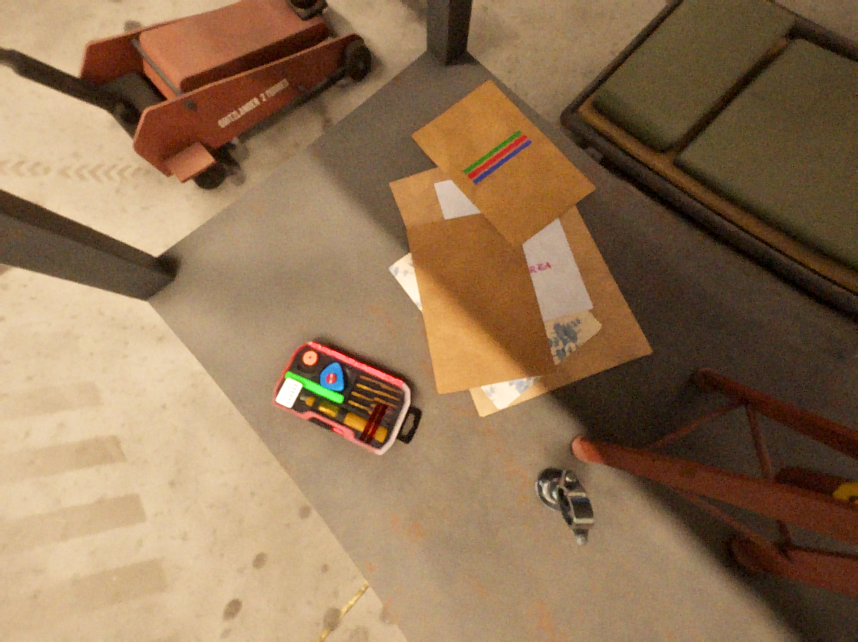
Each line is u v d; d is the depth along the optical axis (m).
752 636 0.386
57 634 0.575
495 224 0.481
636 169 0.654
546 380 0.438
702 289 0.466
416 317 0.459
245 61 0.661
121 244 0.425
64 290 0.691
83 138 0.764
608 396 0.435
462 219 0.485
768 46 0.663
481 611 0.386
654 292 0.465
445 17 0.487
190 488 0.612
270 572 0.583
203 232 0.487
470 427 0.427
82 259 0.372
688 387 0.438
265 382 0.441
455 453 0.421
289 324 0.457
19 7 0.825
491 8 0.841
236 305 0.463
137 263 0.418
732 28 0.671
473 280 0.465
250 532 0.596
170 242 0.714
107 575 0.588
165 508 0.606
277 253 0.480
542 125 0.524
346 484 0.413
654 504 0.409
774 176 0.627
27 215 0.328
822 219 0.609
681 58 0.661
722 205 0.641
